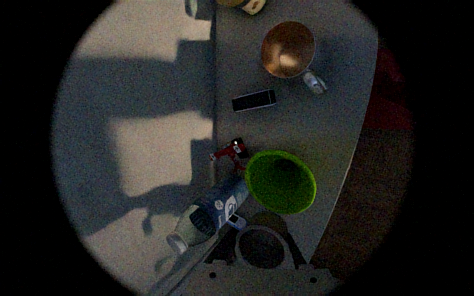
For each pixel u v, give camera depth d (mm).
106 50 215
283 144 375
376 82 849
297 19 279
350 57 254
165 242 416
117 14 209
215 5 376
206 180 519
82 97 205
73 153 208
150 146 324
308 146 345
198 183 487
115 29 216
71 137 202
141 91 282
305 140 344
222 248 476
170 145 367
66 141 197
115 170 271
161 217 388
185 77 359
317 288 109
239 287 120
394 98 609
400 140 862
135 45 251
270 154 290
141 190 326
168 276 453
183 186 434
